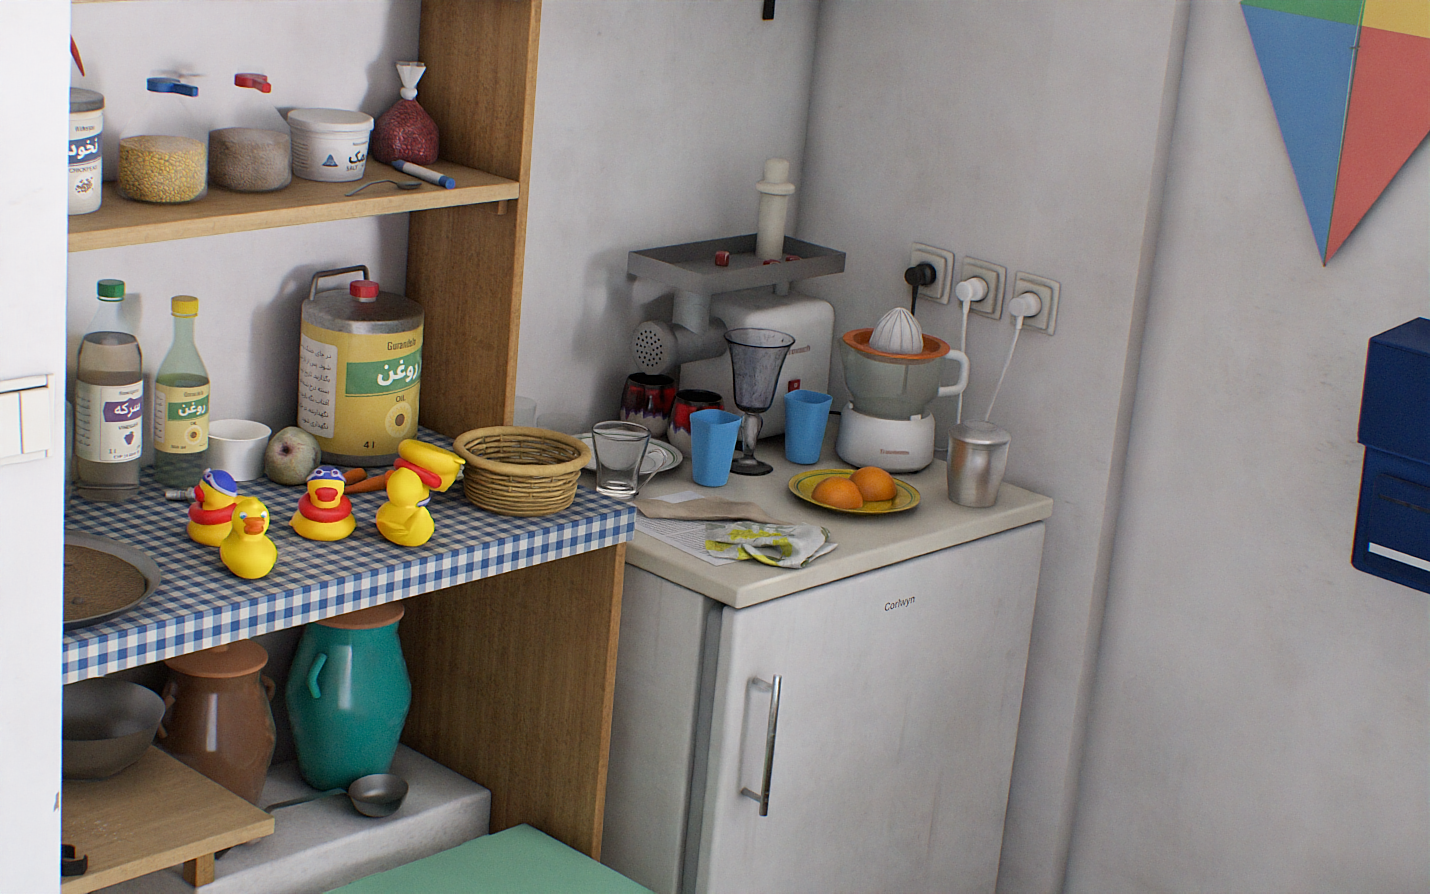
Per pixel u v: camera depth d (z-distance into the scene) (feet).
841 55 13.116
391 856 11.433
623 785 11.565
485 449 10.949
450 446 11.490
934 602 11.895
